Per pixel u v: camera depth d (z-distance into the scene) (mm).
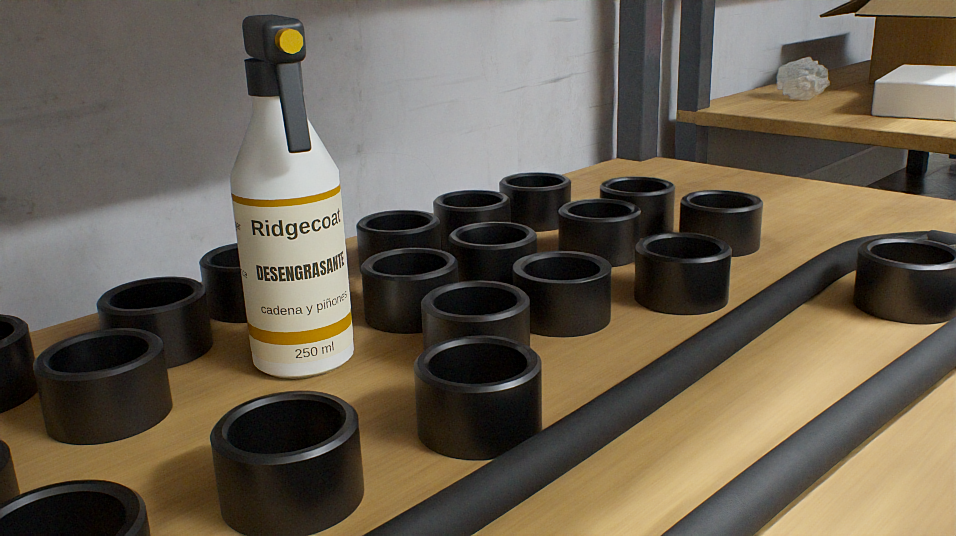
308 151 465
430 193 875
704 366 490
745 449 432
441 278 573
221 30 681
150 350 470
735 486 364
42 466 437
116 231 655
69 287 639
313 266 497
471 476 377
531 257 599
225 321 604
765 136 1352
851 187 884
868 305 581
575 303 556
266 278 496
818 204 831
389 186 835
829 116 1028
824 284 610
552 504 394
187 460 438
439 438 433
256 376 524
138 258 672
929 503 386
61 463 439
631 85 1001
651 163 1009
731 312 538
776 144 1384
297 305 500
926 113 989
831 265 620
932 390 482
